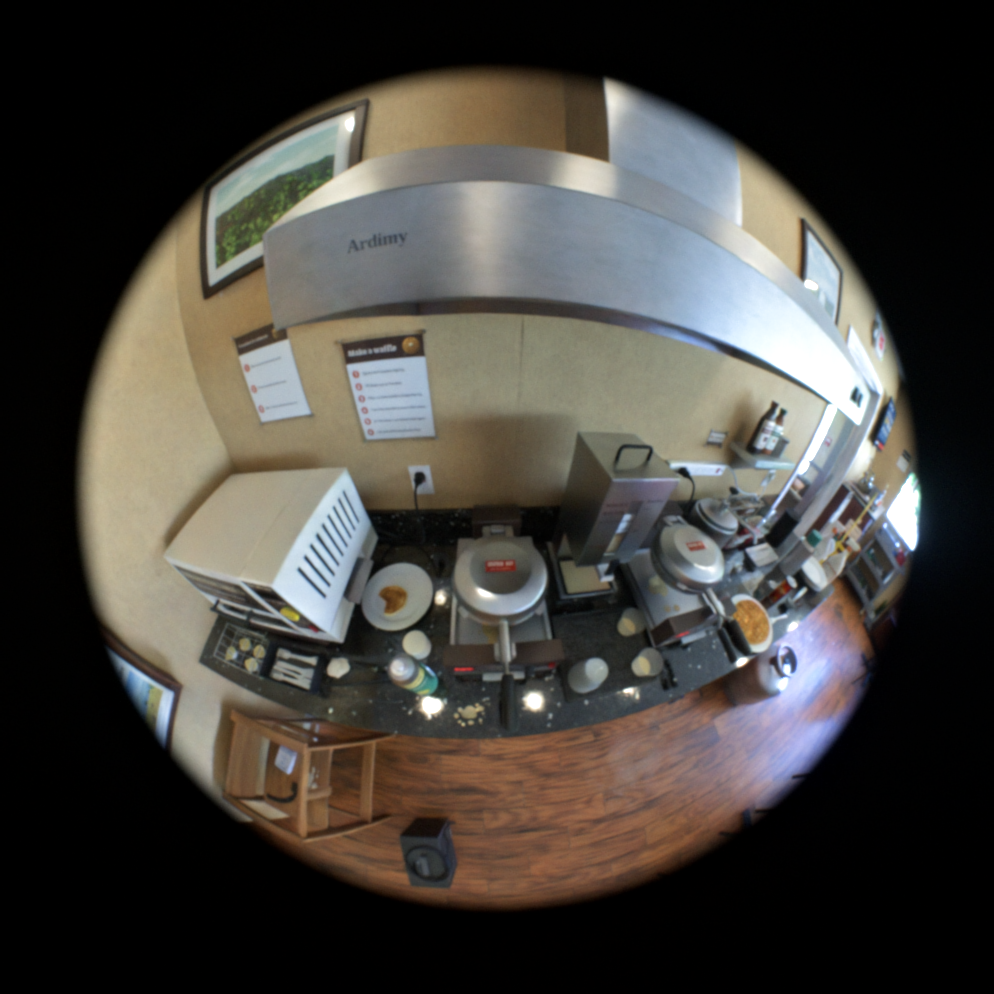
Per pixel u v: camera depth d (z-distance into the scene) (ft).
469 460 2.413
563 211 0.297
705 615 1.565
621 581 2.384
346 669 1.549
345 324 1.516
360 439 2.174
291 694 1.305
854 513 2.705
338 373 1.755
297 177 0.593
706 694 3.033
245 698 1.564
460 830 1.607
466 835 1.535
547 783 2.304
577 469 1.907
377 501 2.690
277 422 1.944
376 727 1.275
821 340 0.349
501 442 2.303
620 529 1.698
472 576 1.671
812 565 2.016
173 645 0.888
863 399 0.427
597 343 1.743
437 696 1.536
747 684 2.415
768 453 2.146
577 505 1.922
